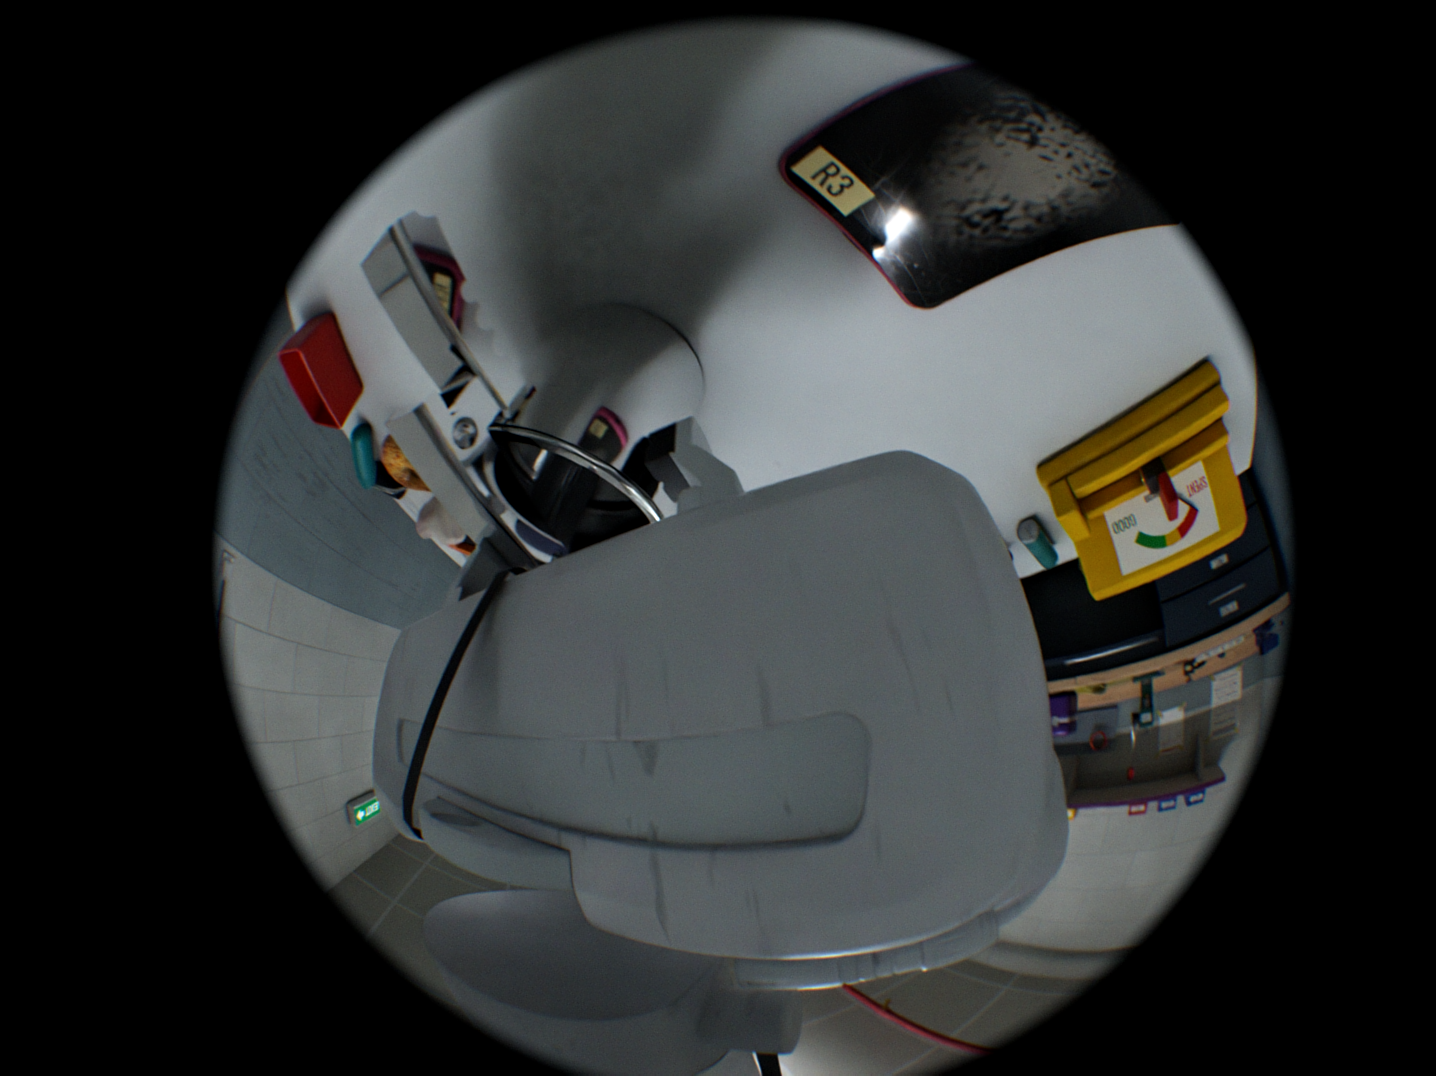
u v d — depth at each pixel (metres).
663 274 0.092
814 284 0.092
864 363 0.120
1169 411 0.057
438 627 0.070
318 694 0.440
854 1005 0.523
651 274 0.091
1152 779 0.461
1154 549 0.101
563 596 0.057
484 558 0.100
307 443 0.319
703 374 0.137
